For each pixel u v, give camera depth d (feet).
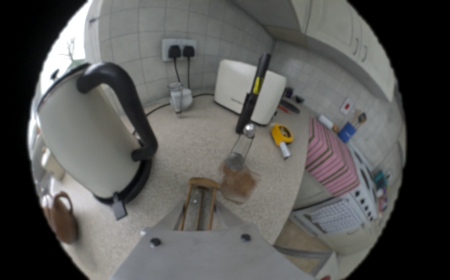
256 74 0.589
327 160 1.106
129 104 0.244
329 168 1.093
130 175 0.422
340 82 1.219
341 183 0.904
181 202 0.428
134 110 0.269
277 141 0.923
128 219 0.341
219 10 0.785
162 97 1.302
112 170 0.310
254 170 0.716
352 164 0.887
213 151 0.797
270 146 0.923
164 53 0.833
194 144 0.821
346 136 1.314
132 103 0.251
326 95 1.731
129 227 0.311
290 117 1.526
